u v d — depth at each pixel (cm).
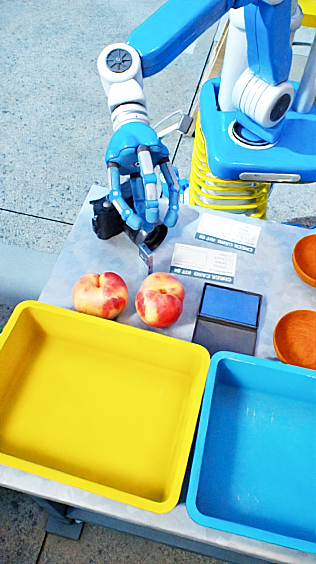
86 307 74.0
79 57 263.5
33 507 127.5
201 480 64.5
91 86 247.2
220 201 154.1
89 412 69.7
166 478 64.5
